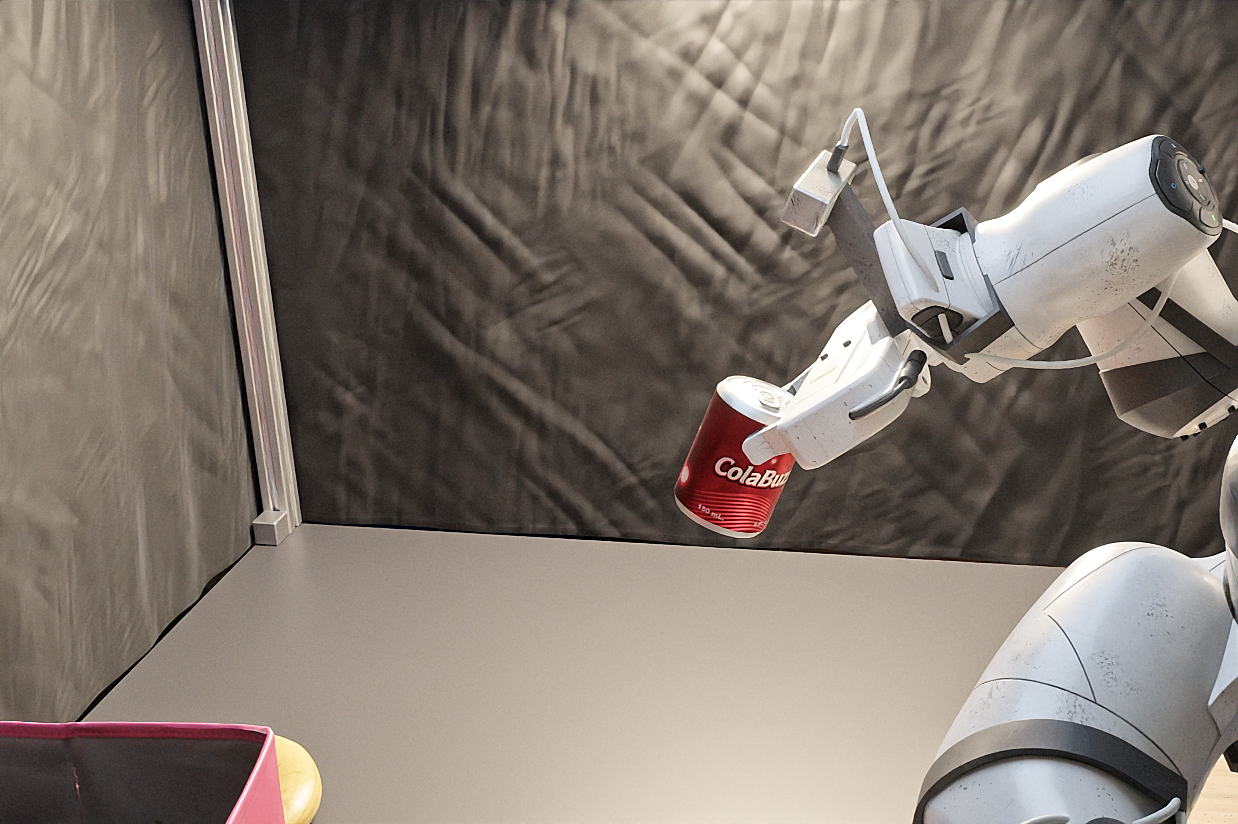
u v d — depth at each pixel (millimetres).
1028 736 879
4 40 1716
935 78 1882
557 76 1981
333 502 2224
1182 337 1293
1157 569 937
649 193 1998
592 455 2125
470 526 2190
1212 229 1235
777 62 1918
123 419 1930
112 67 1882
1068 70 1845
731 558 2090
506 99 2003
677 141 1970
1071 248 1235
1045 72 1851
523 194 2035
